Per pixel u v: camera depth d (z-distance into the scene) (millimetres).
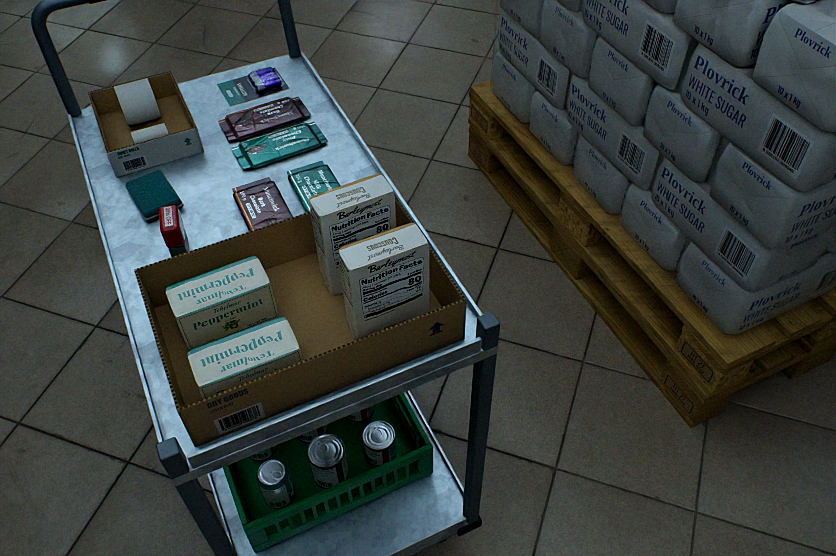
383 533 1523
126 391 1981
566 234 2139
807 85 1271
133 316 1123
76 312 2160
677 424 1892
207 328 1056
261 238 1126
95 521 1747
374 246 972
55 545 1711
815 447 1845
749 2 1321
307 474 1600
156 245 1220
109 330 2118
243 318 1077
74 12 3267
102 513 1760
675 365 1852
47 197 2485
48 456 1859
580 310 2138
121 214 1269
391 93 2840
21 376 2017
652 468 1814
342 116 1425
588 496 1770
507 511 1749
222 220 1256
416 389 1972
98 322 2136
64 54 3050
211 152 1374
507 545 1696
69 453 1864
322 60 2994
